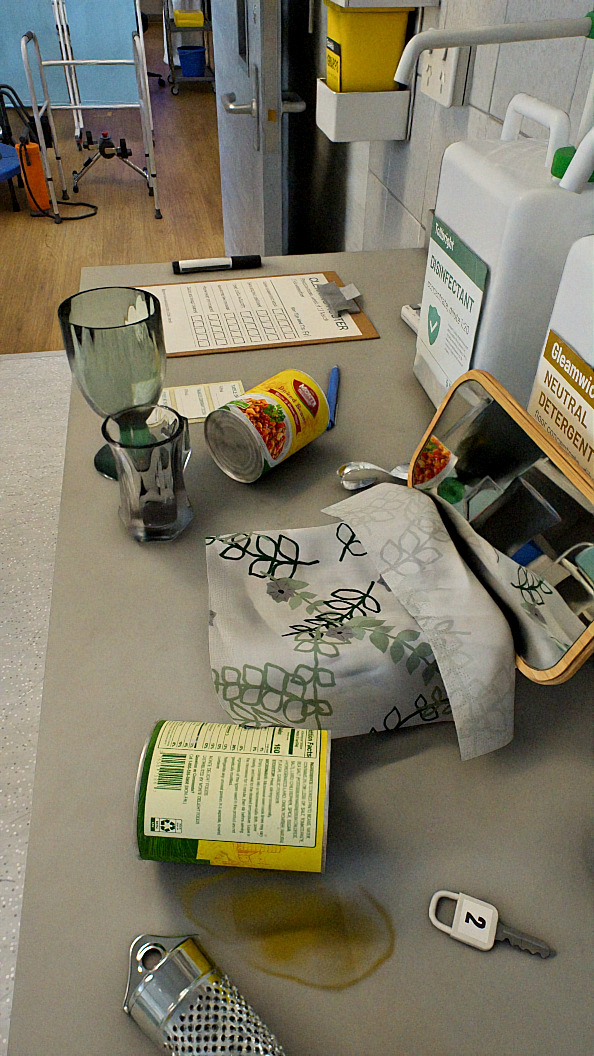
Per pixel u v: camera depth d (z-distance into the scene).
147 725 0.488
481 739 0.453
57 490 2.136
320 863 0.379
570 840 0.431
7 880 1.284
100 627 0.553
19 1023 0.358
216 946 0.385
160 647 0.539
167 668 0.524
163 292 1.025
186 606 0.571
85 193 4.317
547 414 0.541
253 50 1.465
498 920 0.397
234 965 0.378
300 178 2.154
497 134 0.930
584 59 0.735
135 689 0.510
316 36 1.779
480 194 0.622
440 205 0.710
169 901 0.402
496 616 0.474
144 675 0.519
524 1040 0.356
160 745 0.391
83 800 0.447
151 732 0.399
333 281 1.064
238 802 0.374
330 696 0.453
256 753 0.388
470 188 0.640
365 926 0.393
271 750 0.390
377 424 0.776
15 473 2.197
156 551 0.619
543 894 0.408
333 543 0.541
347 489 0.683
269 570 0.527
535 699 0.508
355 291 0.996
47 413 2.458
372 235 1.510
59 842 0.427
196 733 0.400
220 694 0.429
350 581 0.529
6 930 1.222
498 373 0.657
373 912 0.399
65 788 0.453
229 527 0.644
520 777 0.462
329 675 0.451
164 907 0.400
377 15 1.119
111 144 4.331
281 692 0.444
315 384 0.702
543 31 0.509
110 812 0.441
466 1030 0.358
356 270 1.105
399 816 0.441
